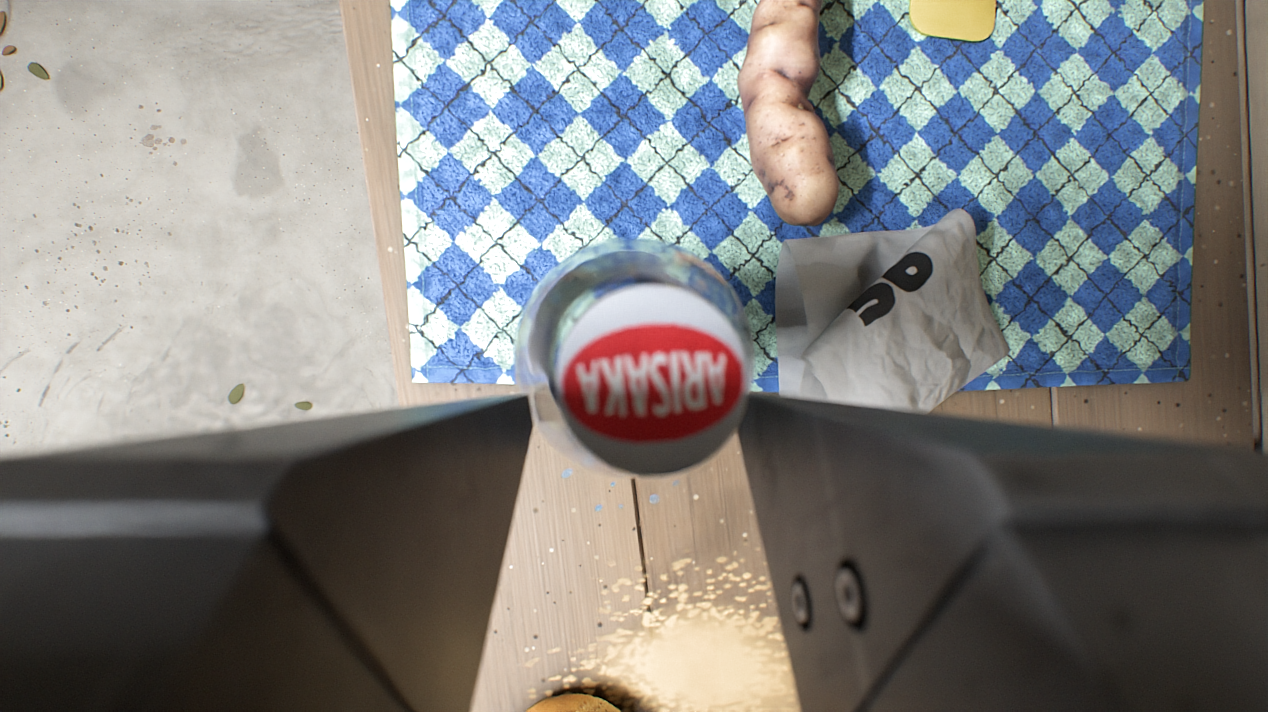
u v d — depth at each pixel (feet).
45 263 3.601
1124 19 1.006
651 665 1.046
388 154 0.967
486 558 0.302
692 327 0.269
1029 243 1.020
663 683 1.049
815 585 0.248
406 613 0.196
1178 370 1.051
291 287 3.691
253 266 3.670
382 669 0.177
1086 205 1.024
